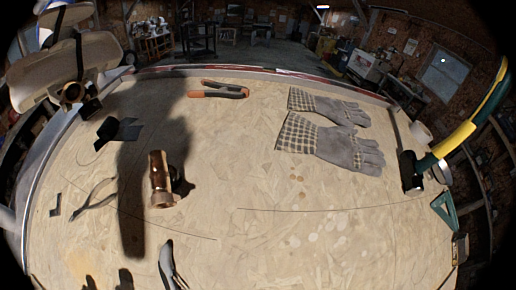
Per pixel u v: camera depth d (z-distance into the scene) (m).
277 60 3.352
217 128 0.290
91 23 0.961
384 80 1.866
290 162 0.254
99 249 0.106
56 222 0.089
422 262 0.102
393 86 2.197
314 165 0.255
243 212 0.193
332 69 3.375
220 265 0.140
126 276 0.094
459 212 0.480
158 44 3.361
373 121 0.380
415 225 0.168
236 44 4.392
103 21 1.234
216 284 0.121
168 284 0.099
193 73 0.425
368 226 0.181
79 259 0.072
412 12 0.736
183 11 4.148
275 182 0.228
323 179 0.237
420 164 0.202
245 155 0.255
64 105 0.080
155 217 0.169
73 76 0.089
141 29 2.703
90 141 0.231
